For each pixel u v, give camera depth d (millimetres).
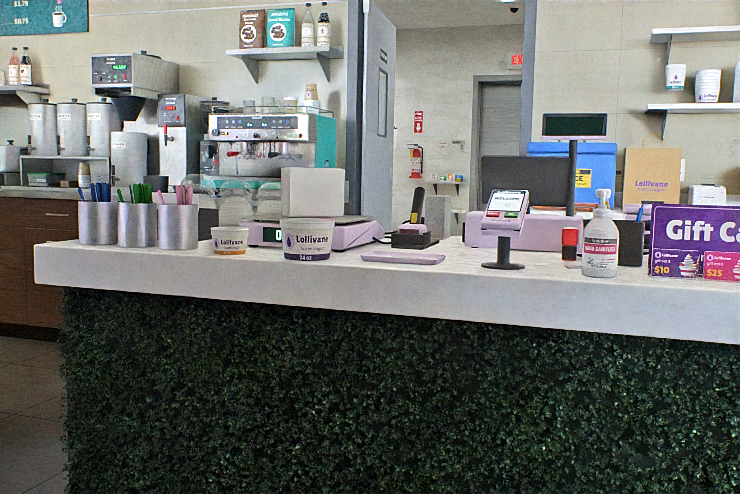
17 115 5018
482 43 8050
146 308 1787
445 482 1586
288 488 1714
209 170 4320
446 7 7178
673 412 1395
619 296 1353
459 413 1549
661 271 1422
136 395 1796
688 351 1401
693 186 3456
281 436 1702
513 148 8250
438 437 1582
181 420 1782
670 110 3541
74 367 1856
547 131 1827
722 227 1397
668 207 1424
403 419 1586
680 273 1411
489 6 7096
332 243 1739
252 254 1676
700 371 1388
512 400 1509
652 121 3718
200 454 1785
